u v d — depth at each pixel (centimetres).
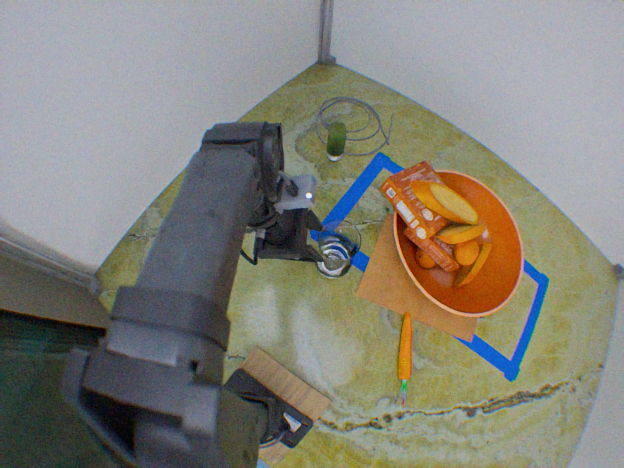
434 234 45.6
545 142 55.2
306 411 47.1
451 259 47.7
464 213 45.8
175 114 52.7
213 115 63.4
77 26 22.6
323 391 49.4
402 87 76.1
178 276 13.3
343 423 47.1
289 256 37.9
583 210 58.4
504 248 53.2
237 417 11.6
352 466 43.5
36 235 35.8
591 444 36.4
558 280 57.5
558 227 63.4
